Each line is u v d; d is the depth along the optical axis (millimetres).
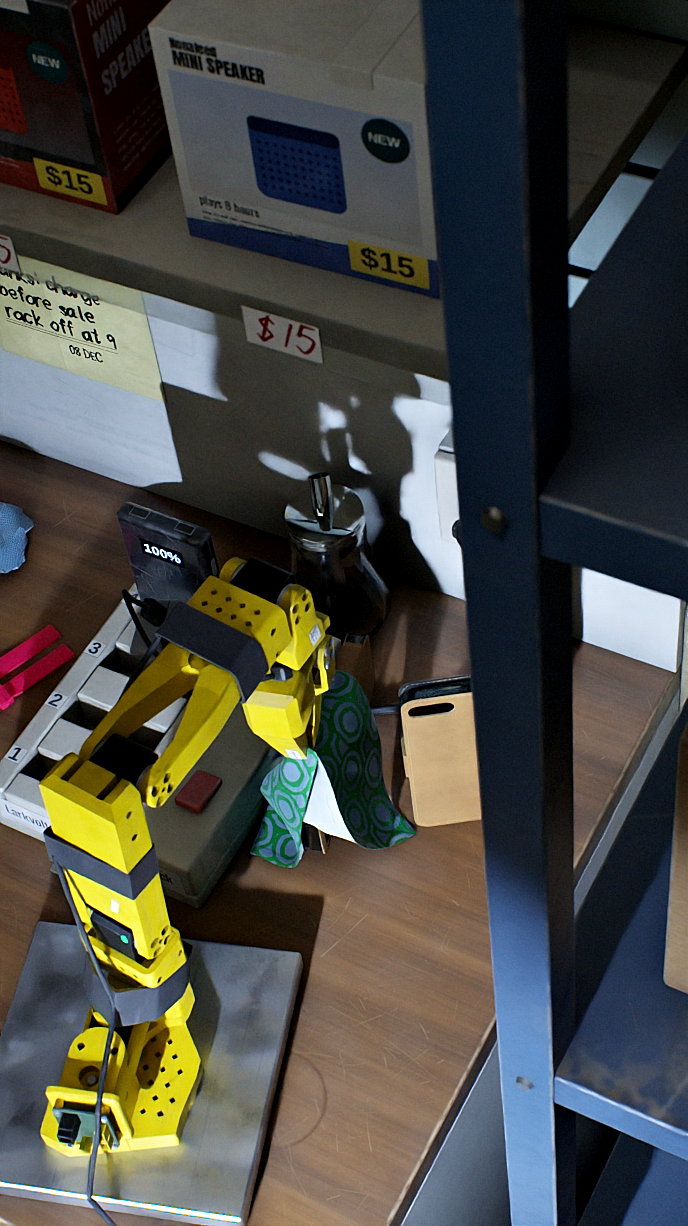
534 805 768
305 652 1110
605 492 626
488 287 564
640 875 1025
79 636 1430
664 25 957
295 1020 1210
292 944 1245
